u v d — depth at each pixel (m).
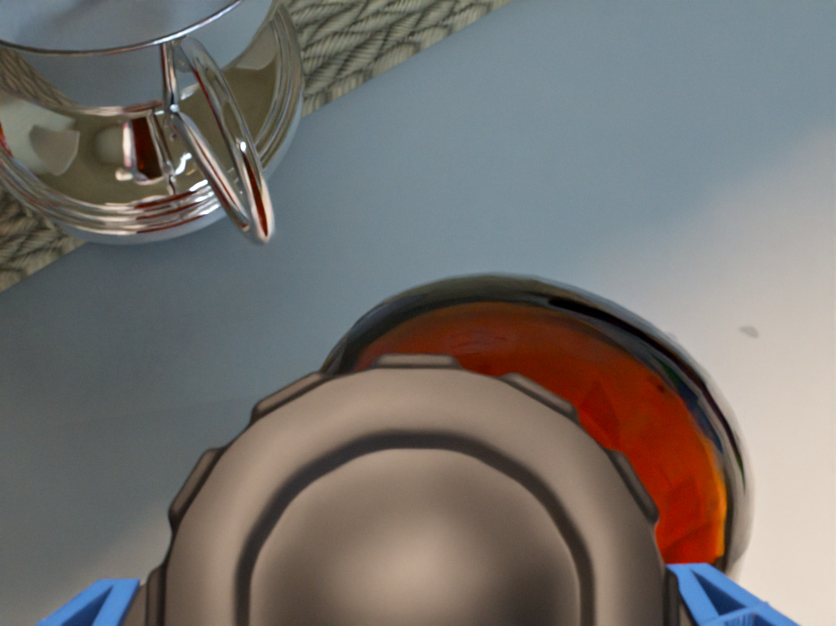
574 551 0.113
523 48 0.363
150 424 0.335
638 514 0.114
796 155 0.359
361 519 0.112
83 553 0.327
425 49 0.362
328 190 0.351
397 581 0.110
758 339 0.346
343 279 0.346
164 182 0.334
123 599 0.132
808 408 0.342
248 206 0.255
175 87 0.287
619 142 0.358
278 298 0.344
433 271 0.347
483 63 0.361
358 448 0.115
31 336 0.339
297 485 0.114
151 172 0.334
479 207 0.352
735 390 0.343
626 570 0.113
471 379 0.117
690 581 0.133
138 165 0.334
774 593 0.331
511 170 0.354
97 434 0.334
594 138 0.358
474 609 0.110
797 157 0.359
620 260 0.350
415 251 0.348
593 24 0.365
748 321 0.347
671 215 0.353
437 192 0.352
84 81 0.274
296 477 0.114
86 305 0.342
